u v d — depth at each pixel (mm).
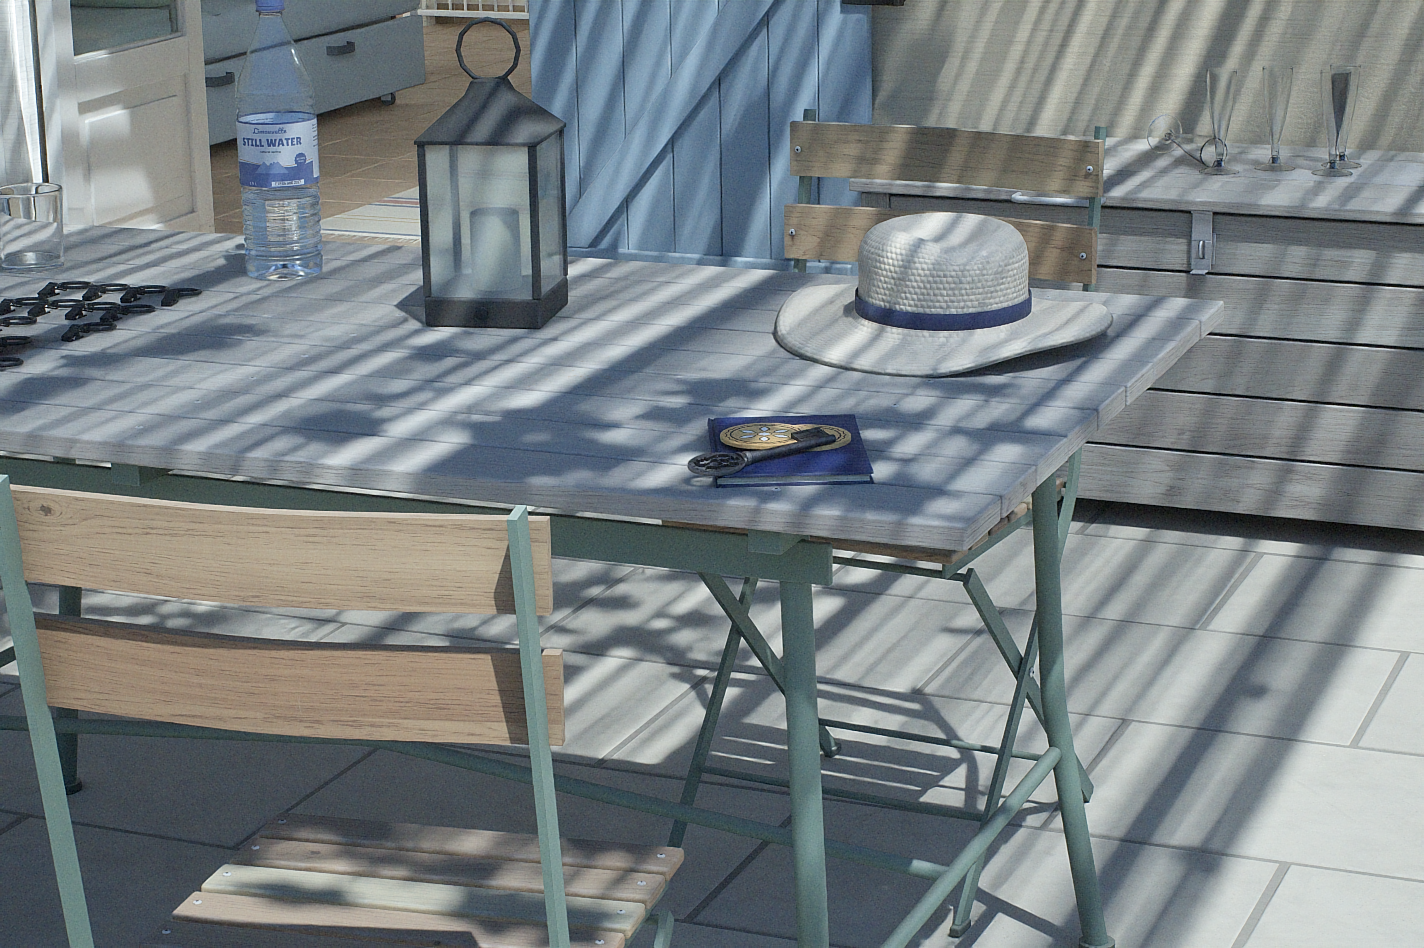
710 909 3394
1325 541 4748
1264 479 4714
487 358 2880
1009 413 2631
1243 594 4491
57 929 3371
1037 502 3112
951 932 3306
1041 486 3105
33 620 2075
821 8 5342
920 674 4166
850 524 2335
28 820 3697
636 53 5512
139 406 2715
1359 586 4518
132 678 2066
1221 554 4688
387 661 2006
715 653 4268
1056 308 2973
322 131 9101
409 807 3715
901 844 3570
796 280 3206
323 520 1965
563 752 3896
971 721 3975
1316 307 4607
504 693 2000
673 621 4413
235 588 1994
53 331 3031
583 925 2282
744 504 2368
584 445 2551
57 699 2097
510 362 2857
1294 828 3592
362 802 3734
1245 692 4068
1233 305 4659
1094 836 3588
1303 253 4593
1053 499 3112
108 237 3526
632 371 2820
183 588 2008
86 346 2960
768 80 5426
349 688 2015
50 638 2085
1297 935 3295
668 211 5571
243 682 2033
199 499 2657
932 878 2877
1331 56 5058
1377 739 3881
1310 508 4696
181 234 3535
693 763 3523
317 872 2399
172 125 6918
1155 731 3926
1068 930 3322
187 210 7031
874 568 3300
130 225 6789
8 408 2718
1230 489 4741
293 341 2965
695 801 3720
